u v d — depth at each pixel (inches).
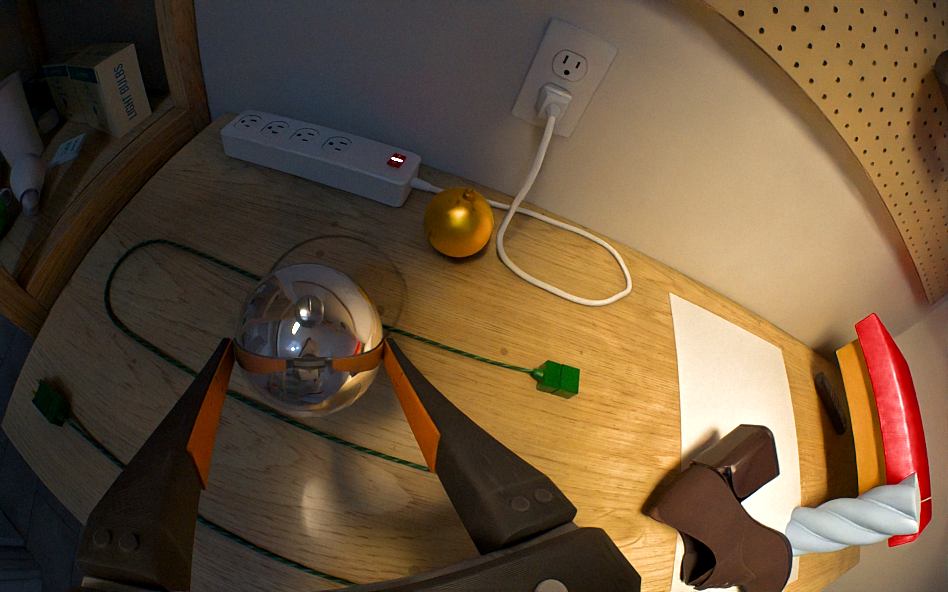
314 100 13.83
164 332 8.41
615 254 16.20
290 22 10.50
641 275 16.29
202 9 9.41
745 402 14.04
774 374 16.07
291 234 11.81
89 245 9.15
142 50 10.71
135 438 6.45
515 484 2.87
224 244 10.71
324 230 12.33
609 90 11.14
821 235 12.38
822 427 15.42
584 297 14.29
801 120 8.77
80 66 6.64
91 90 7.98
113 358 7.21
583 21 9.24
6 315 4.60
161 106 12.41
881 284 12.49
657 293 15.99
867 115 6.23
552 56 10.47
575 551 2.02
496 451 3.34
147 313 8.43
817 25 5.12
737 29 7.28
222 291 9.84
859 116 6.50
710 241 15.48
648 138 12.27
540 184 15.65
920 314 12.11
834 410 15.84
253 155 12.61
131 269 8.84
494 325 12.30
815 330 18.17
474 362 11.34
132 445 6.30
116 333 7.61
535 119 12.79
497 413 10.61
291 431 8.49
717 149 11.52
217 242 10.65
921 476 5.82
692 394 13.25
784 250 14.14
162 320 8.55
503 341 12.07
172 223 10.35
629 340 13.80
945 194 5.32
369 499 8.19
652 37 8.93
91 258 8.24
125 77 8.93
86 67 6.72
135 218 9.81
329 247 12.01
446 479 3.39
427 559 7.68
